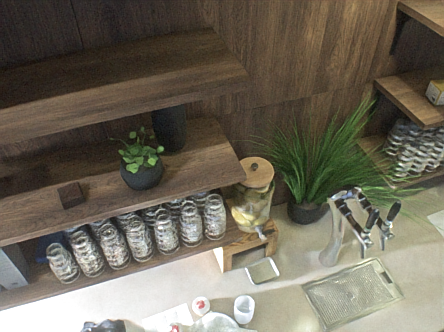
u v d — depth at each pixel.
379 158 1.489
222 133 1.134
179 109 0.975
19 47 0.844
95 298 1.394
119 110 0.732
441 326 1.292
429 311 1.335
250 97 1.206
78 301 1.384
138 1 0.872
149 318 1.340
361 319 1.325
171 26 0.946
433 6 1.105
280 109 1.291
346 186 1.240
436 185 1.783
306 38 1.118
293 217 1.598
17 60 0.863
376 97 1.418
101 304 1.377
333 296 1.394
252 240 1.375
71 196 0.925
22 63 0.866
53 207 0.936
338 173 1.420
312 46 1.147
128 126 1.119
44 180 1.002
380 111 1.495
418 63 1.372
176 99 0.762
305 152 1.509
